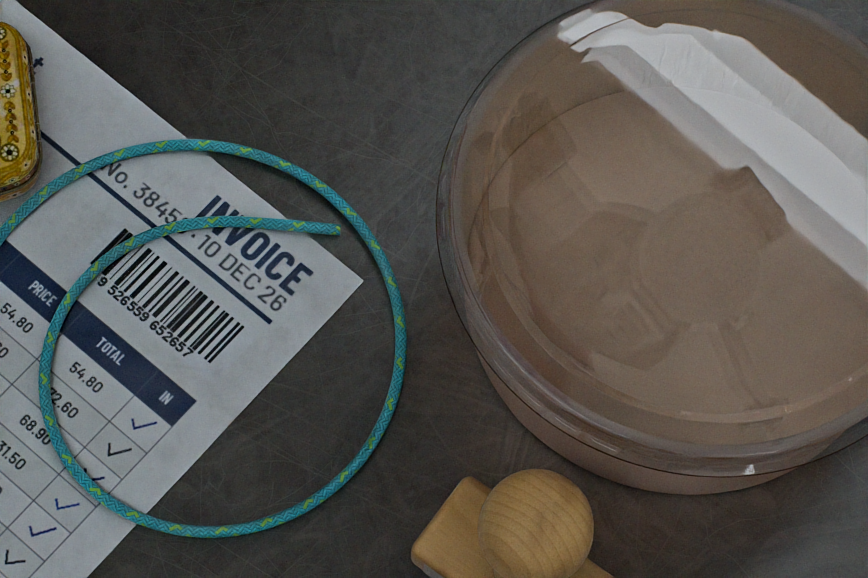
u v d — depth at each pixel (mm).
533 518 569
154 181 690
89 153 693
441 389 664
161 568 641
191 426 658
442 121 699
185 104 701
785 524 649
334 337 670
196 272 678
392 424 659
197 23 712
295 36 711
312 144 696
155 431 657
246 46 709
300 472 653
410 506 650
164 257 679
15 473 652
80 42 709
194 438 657
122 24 712
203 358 667
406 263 680
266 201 688
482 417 661
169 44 709
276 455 655
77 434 657
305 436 658
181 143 690
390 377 665
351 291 676
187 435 657
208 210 686
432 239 683
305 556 643
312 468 654
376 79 705
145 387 663
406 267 680
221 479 652
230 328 671
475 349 669
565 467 655
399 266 680
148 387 663
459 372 666
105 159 688
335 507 649
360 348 669
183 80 704
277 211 686
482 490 634
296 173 687
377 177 691
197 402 661
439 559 626
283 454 655
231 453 655
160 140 695
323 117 700
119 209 686
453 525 630
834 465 656
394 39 711
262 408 661
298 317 672
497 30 713
